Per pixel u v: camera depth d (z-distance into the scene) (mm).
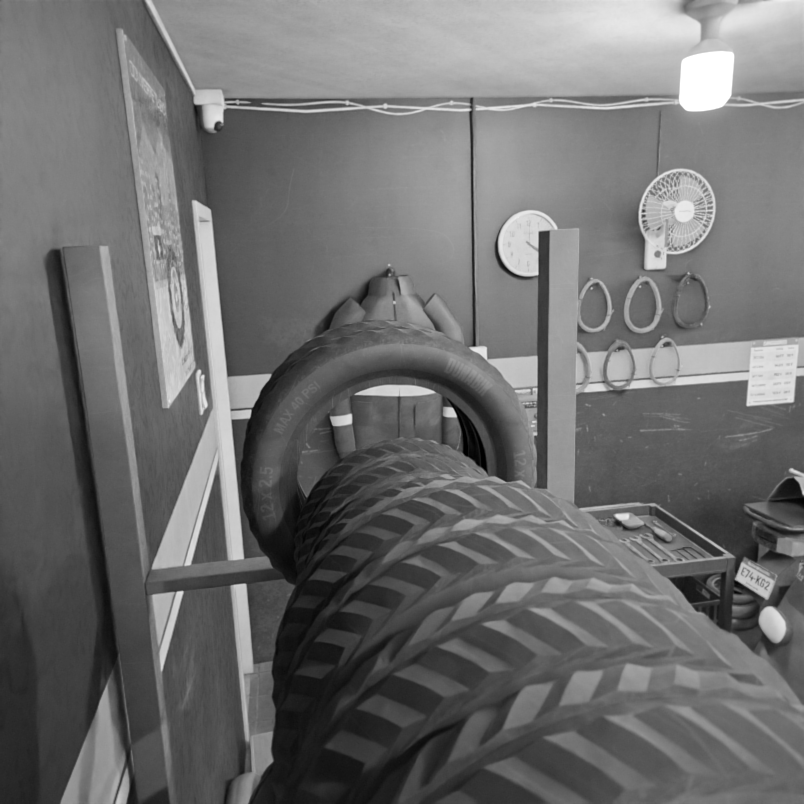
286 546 706
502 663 265
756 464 3445
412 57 2197
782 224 3200
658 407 3287
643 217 3078
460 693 260
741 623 3306
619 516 2711
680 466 3374
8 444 618
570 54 2245
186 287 1909
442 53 2165
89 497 848
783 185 3160
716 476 3420
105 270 803
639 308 3165
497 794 207
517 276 3034
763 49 2313
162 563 1270
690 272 3168
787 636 2010
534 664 262
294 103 2732
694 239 3141
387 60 2221
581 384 3194
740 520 3497
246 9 1710
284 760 346
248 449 693
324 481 659
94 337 808
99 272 795
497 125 2884
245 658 3114
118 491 850
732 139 3073
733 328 3268
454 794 214
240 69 2268
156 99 1565
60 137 851
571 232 881
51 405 737
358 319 2835
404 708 267
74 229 875
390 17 1806
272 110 2723
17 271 672
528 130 2911
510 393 720
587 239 3054
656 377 3252
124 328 1108
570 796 201
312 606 402
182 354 1640
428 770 230
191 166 2289
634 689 232
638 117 2980
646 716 219
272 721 2811
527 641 269
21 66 736
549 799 200
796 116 3102
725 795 200
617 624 276
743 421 3381
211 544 2023
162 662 1210
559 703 228
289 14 1755
